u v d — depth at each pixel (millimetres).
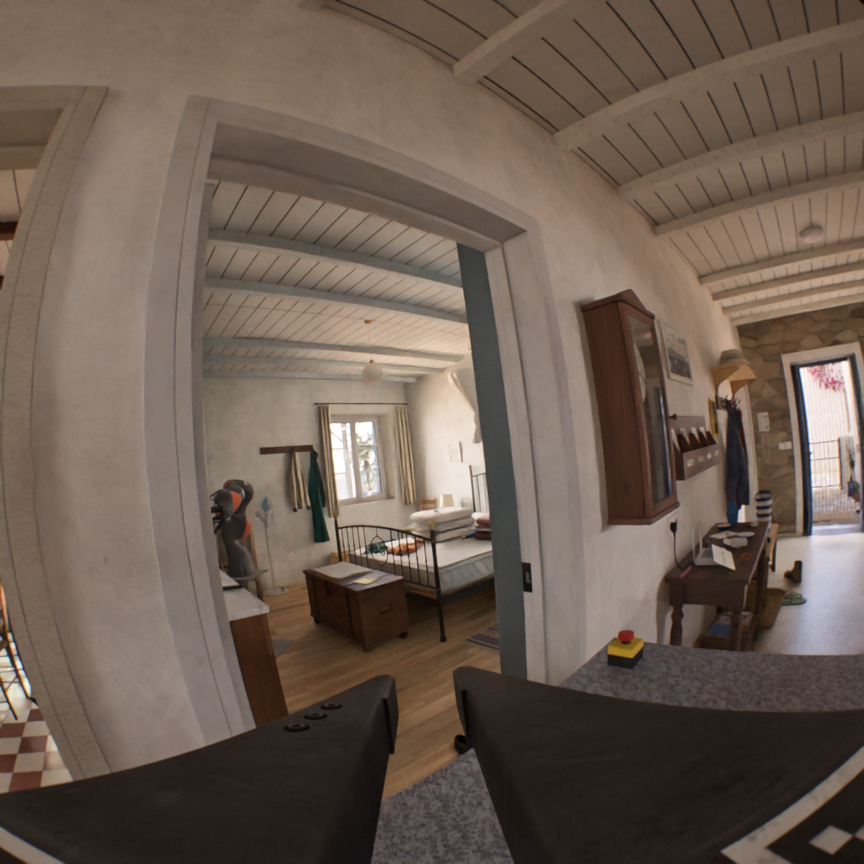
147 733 411
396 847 404
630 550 1341
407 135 840
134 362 472
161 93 463
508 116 1175
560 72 1016
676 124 1193
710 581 1388
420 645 3021
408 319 3706
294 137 632
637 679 770
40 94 299
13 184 882
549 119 1286
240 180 720
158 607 463
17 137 331
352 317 3485
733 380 3171
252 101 584
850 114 684
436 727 1897
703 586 1443
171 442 492
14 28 208
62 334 403
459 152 958
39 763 1061
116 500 445
